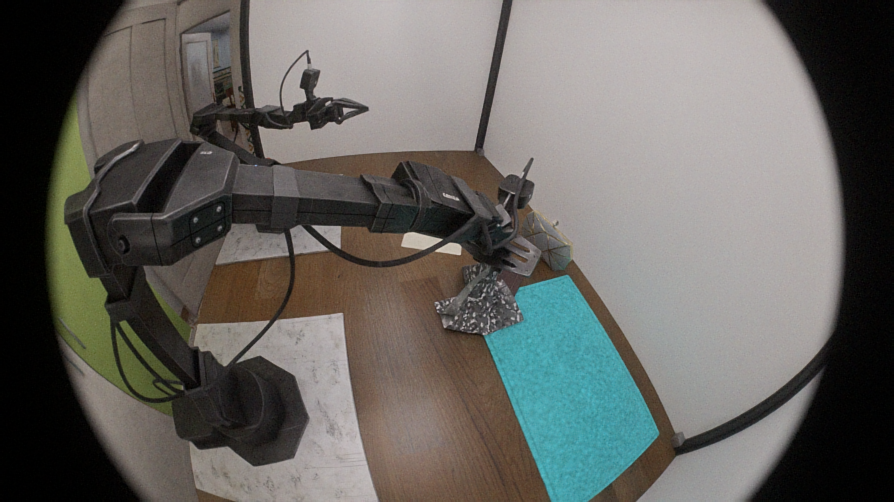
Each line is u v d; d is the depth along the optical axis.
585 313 0.538
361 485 0.237
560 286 0.595
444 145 1.096
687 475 0.136
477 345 0.464
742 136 0.169
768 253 0.148
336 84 0.758
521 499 0.241
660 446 0.267
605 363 0.439
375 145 0.995
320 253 0.579
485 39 0.779
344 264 0.566
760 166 0.146
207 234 0.086
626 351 0.464
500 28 0.733
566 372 0.425
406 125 0.974
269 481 0.191
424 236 0.671
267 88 0.655
